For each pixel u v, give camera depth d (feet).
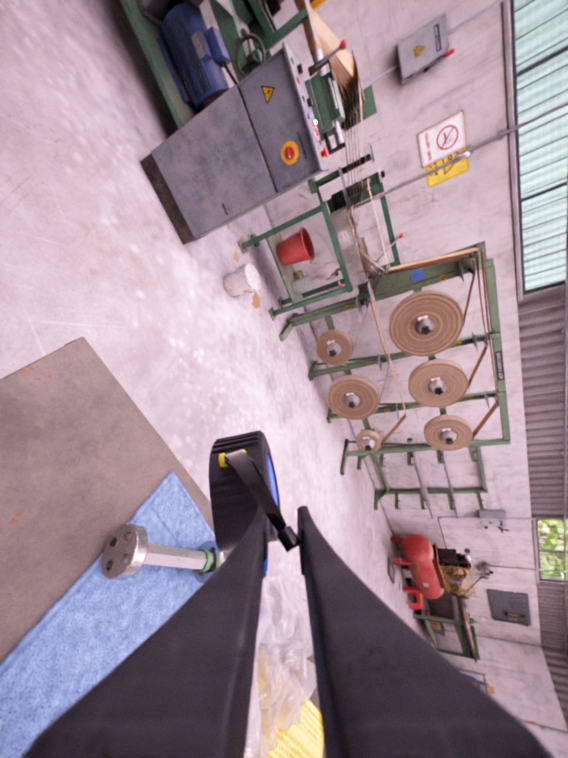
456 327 7.876
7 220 3.434
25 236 3.562
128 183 5.067
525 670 18.888
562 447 11.531
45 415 0.972
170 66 5.578
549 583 15.942
